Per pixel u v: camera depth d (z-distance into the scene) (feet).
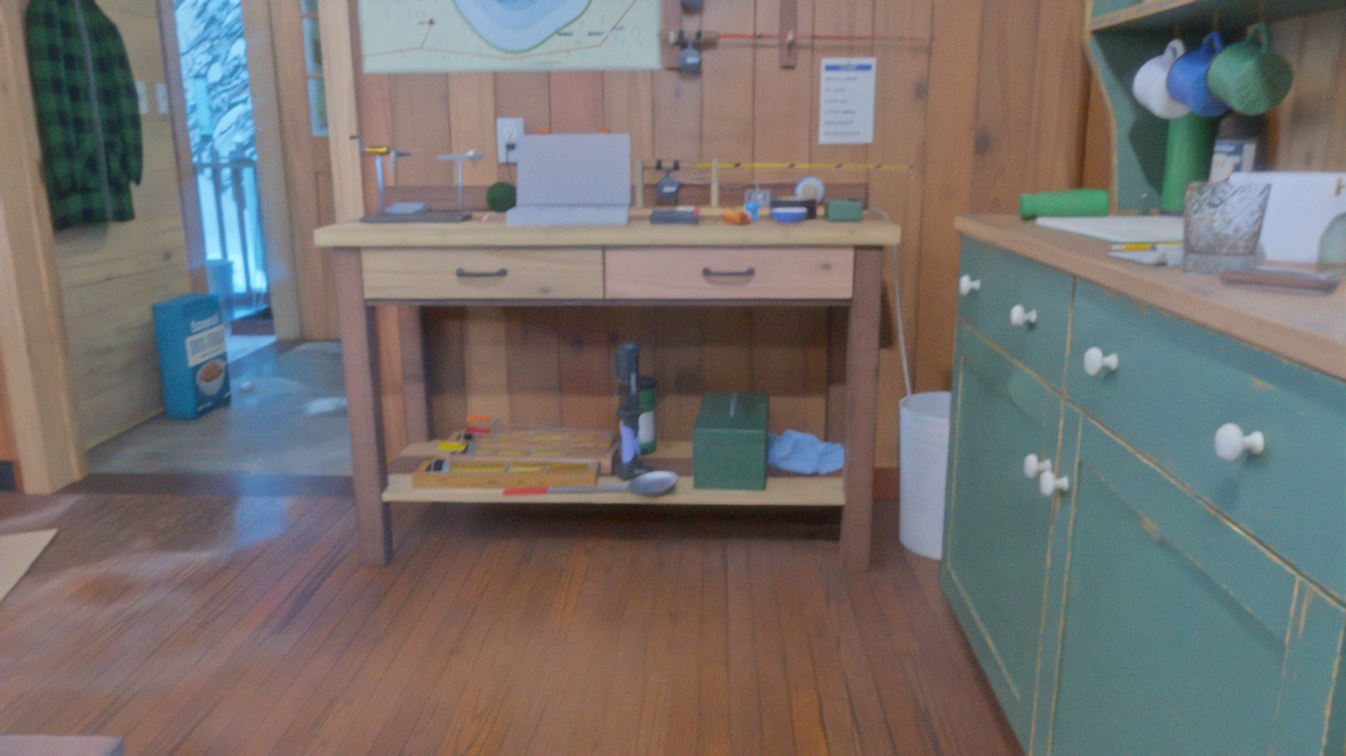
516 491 7.741
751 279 7.202
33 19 9.628
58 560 8.089
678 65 8.235
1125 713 3.832
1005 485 5.436
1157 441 3.508
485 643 6.706
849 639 6.717
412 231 7.171
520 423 9.276
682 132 8.562
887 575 7.688
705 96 8.479
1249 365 2.902
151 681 6.262
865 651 6.559
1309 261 3.858
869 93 8.395
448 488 7.899
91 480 9.996
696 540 8.392
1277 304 2.925
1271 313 2.781
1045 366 4.705
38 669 6.414
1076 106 8.350
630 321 8.988
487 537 8.491
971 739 5.590
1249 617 2.944
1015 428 5.258
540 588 7.520
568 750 5.525
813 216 7.602
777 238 7.053
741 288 7.222
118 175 10.947
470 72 8.528
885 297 8.821
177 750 5.549
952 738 5.602
